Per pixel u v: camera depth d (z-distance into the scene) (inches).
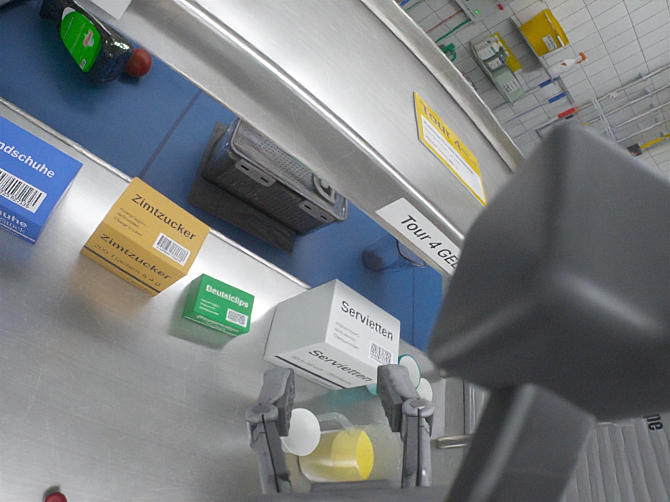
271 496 3.36
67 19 23.05
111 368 19.23
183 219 21.02
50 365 16.97
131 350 20.44
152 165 27.72
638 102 96.15
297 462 25.04
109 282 20.94
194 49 6.86
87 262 20.37
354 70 9.80
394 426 5.83
